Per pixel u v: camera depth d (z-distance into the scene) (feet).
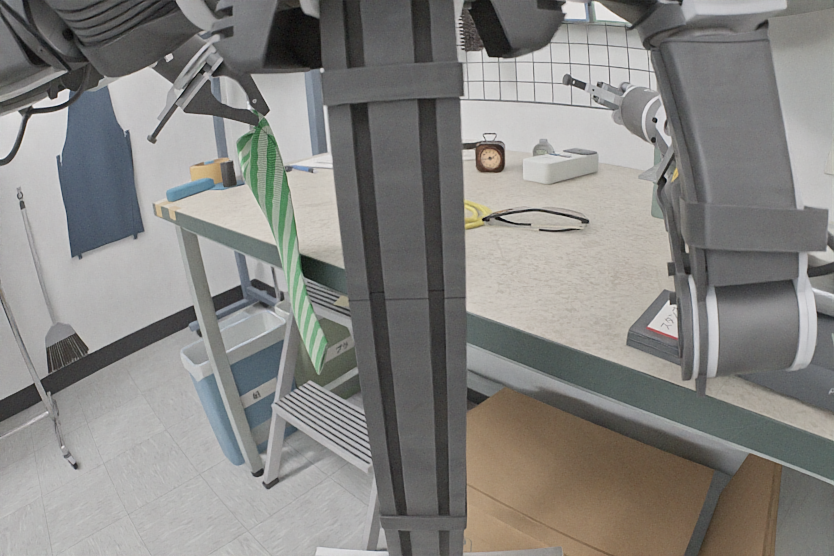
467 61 3.809
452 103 0.639
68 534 3.378
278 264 2.024
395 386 0.861
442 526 1.033
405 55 0.612
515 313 1.317
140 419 5.236
